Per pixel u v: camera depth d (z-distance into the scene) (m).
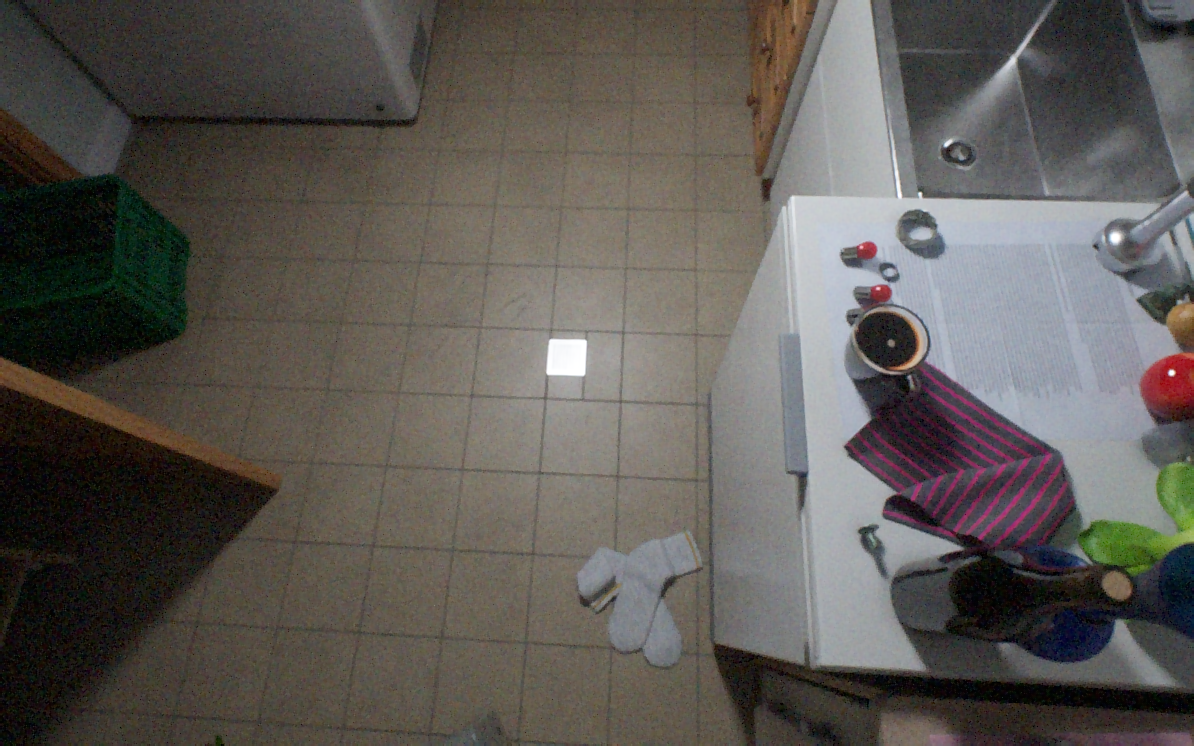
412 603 1.624
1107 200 0.961
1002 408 0.794
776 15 1.708
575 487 1.711
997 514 0.732
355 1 1.711
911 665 0.699
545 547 1.660
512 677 1.555
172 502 1.741
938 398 0.798
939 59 1.392
